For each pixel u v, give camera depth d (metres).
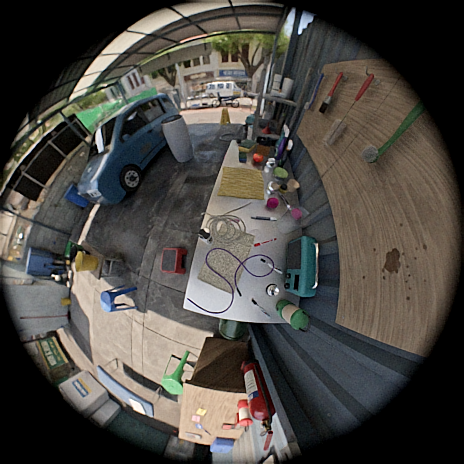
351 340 0.118
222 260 0.491
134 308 1.006
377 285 0.109
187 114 3.865
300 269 0.346
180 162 2.000
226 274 0.469
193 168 1.898
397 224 0.080
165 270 1.061
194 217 1.518
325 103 0.189
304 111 0.441
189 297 0.436
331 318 0.231
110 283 1.142
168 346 0.895
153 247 1.369
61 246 1.138
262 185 0.640
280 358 0.364
